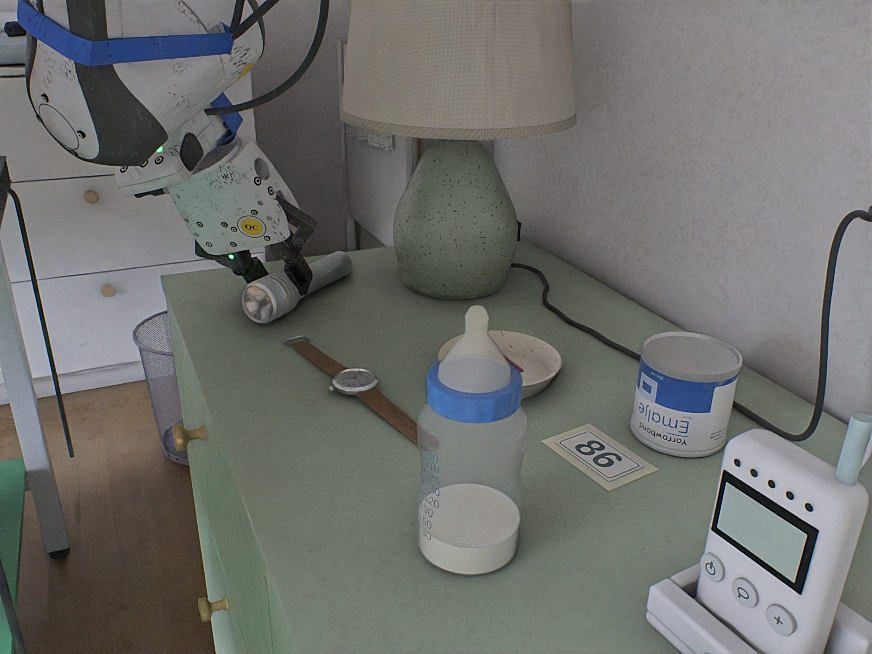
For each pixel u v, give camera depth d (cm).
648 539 50.5
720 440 59.4
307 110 287.1
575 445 60.0
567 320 80.9
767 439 38.2
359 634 42.9
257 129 282.2
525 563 48.2
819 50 62.5
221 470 65.0
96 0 45.6
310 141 292.0
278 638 49.4
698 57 74.5
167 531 171.7
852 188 61.8
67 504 179.6
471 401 42.3
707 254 77.7
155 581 157.7
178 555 164.8
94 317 215.4
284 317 81.3
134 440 204.1
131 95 51.9
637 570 47.8
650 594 43.1
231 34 55.7
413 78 71.5
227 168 70.5
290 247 78.1
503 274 87.6
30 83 52.9
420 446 45.3
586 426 62.8
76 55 47.8
